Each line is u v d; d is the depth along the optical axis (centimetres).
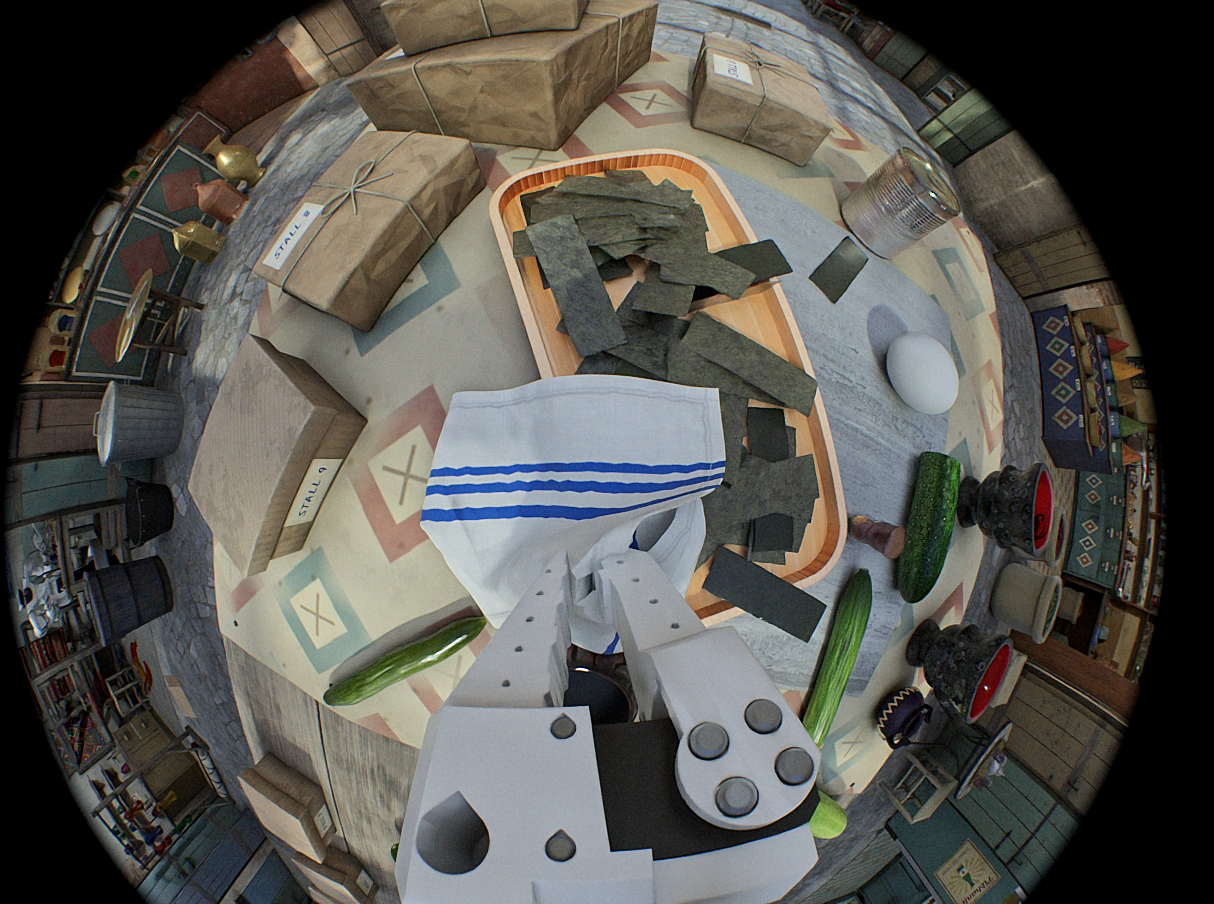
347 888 25.2
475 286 21.4
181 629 113.6
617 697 23.5
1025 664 78.2
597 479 20.2
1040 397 88.3
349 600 24.7
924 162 8.3
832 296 20.5
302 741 27.6
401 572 24.3
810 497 20.8
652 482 19.4
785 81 10.4
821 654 25.0
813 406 20.1
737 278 16.9
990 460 22.4
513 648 7.7
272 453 16.2
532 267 20.2
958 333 20.5
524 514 23.1
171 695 125.1
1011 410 92.4
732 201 17.6
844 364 21.6
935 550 19.3
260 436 16.0
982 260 17.9
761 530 21.1
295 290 15.7
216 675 116.9
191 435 98.1
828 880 145.0
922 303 20.2
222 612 25.4
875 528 19.9
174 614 112.7
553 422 20.2
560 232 17.2
